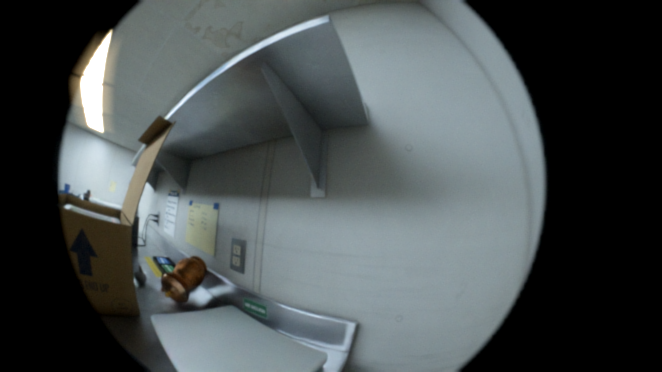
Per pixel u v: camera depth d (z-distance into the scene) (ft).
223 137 1.808
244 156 2.003
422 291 0.848
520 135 0.509
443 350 0.514
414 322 0.783
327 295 1.171
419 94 1.185
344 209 1.302
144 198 4.588
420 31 1.255
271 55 0.766
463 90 0.948
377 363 0.755
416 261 0.944
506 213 0.603
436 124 1.072
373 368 0.744
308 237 1.380
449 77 1.035
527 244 0.359
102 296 0.374
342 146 1.439
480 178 0.806
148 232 3.433
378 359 0.771
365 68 1.521
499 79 0.571
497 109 0.718
